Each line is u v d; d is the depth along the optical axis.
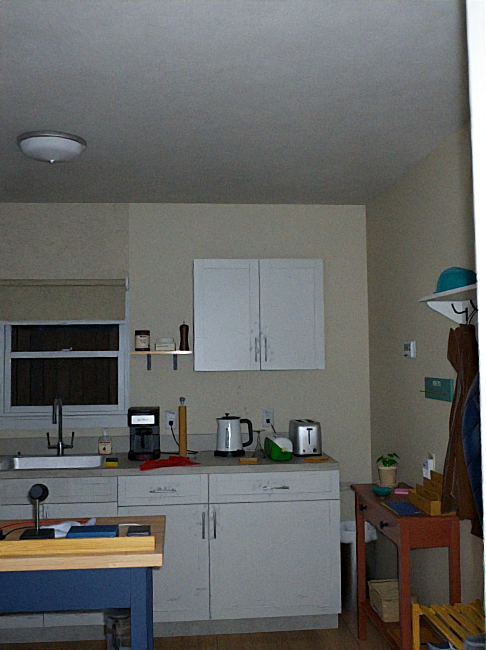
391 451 3.843
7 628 3.494
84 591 2.013
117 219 4.189
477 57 0.779
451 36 2.031
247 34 2.008
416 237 3.412
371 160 3.339
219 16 1.898
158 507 3.512
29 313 4.091
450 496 2.601
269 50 2.117
